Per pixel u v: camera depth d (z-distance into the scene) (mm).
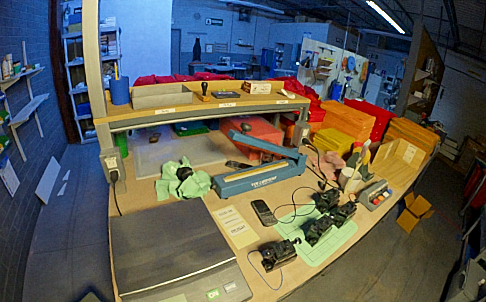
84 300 636
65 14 1869
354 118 1189
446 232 1547
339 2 4592
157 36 3007
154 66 3273
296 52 6494
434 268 1172
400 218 1747
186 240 467
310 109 1331
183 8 5497
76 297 890
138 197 707
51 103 2060
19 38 1029
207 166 936
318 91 4699
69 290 912
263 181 803
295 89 1997
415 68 1930
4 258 660
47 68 1852
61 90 2307
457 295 631
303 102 936
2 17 641
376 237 1625
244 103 778
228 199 755
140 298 333
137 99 593
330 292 1177
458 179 2712
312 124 1369
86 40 401
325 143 1168
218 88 931
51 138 2019
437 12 2271
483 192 1608
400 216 1749
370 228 643
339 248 572
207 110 717
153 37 2983
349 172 905
